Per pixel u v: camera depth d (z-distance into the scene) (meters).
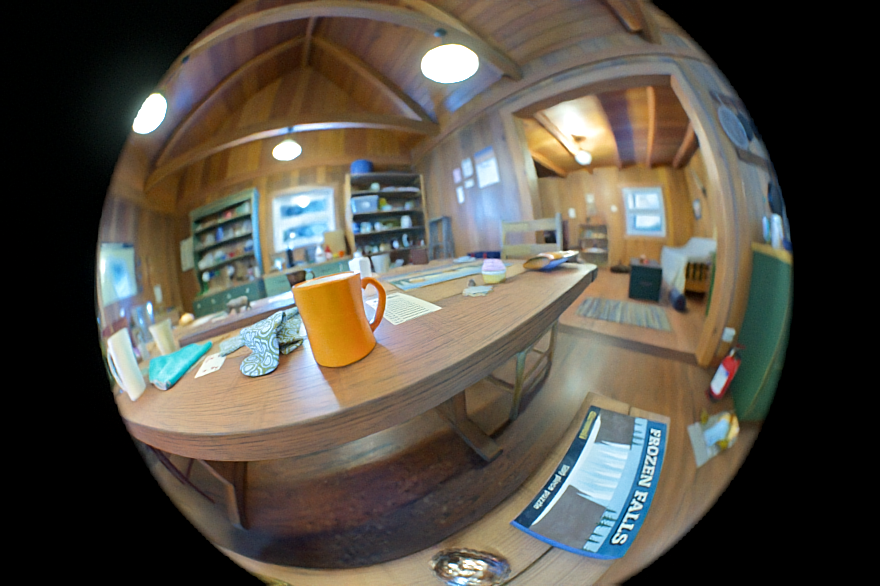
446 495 0.388
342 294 0.164
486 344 0.190
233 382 0.101
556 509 0.090
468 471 0.496
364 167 2.193
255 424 0.066
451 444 0.653
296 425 0.084
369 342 0.194
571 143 2.105
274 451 0.066
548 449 0.506
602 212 3.157
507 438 0.634
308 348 0.203
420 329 0.247
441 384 0.158
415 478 0.473
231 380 0.102
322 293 0.150
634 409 0.223
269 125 0.884
